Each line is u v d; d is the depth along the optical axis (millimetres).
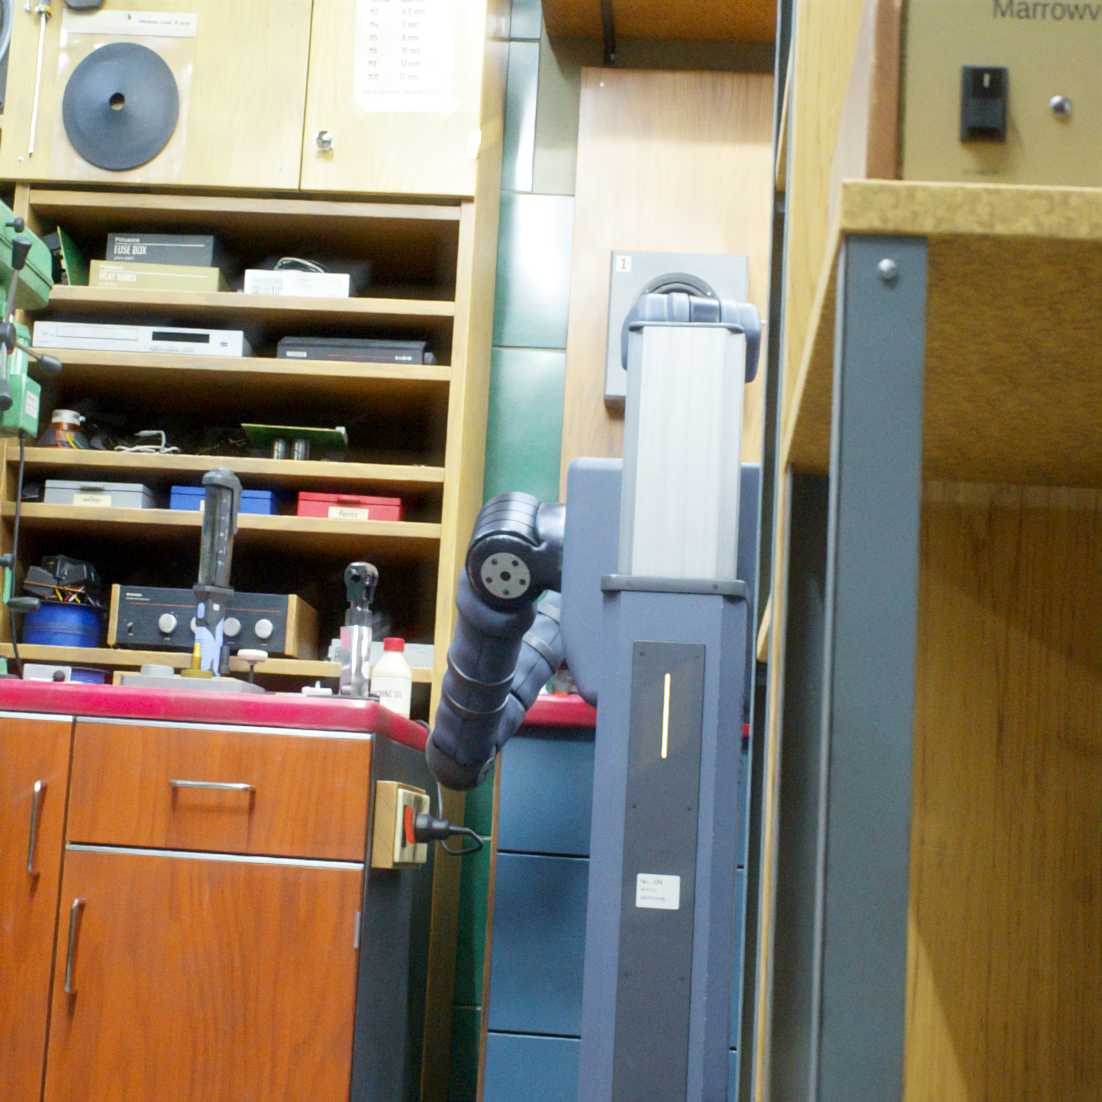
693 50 3690
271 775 2492
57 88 3370
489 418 3623
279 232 3439
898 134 777
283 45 3349
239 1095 2441
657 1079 2118
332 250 3523
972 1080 1100
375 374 3282
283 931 2464
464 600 2479
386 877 2650
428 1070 3173
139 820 2497
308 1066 2439
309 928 2463
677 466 2226
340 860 2490
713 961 2135
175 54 3362
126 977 2471
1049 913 1110
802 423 1020
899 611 695
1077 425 985
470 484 3399
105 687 2534
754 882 1555
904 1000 677
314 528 3254
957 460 1084
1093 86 773
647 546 2218
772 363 1610
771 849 1126
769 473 1598
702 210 3626
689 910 2138
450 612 3215
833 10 1192
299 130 3326
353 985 2449
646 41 3699
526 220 3669
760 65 3676
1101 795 1116
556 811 2903
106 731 2516
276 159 3322
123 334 3345
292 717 2508
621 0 3533
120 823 2499
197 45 3361
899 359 707
